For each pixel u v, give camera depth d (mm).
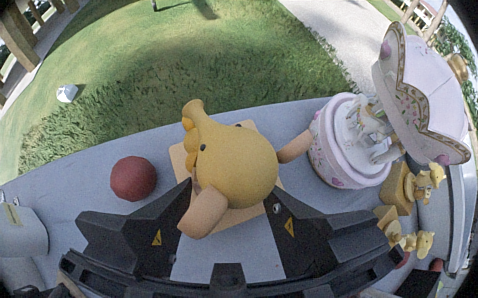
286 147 61
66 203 148
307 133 61
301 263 62
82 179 163
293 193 178
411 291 83
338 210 173
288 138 199
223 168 50
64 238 129
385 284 129
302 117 210
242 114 206
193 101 69
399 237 95
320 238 51
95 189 162
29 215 103
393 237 107
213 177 51
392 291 120
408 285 103
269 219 104
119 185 127
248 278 145
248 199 53
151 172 151
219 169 51
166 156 183
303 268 59
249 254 154
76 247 130
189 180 115
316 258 51
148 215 68
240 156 50
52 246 118
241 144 52
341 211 173
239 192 51
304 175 185
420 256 64
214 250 154
